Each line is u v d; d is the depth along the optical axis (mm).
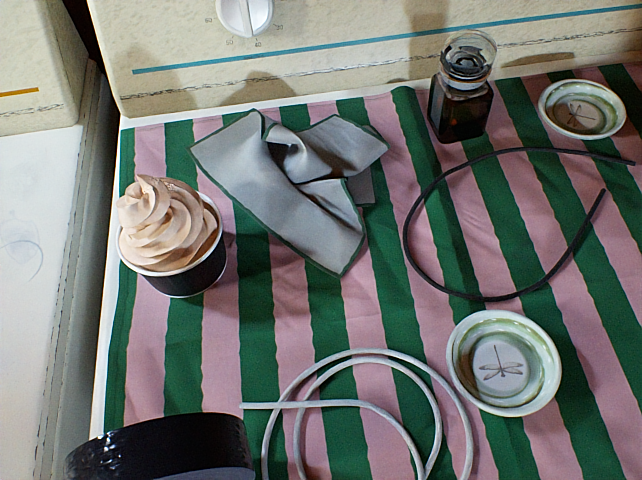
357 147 644
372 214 603
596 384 488
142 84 679
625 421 469
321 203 603
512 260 560
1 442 490
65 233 614
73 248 618
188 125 691
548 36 697
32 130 700
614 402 478
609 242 566
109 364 524
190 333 535
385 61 692
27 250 603
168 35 658
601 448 458
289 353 520
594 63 715
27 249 603
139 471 345
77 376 581
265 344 526
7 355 536
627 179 608
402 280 555
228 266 575
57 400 531
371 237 586
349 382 501
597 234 572
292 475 461
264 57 678
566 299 534
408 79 714
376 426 478
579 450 458
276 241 590
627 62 710
